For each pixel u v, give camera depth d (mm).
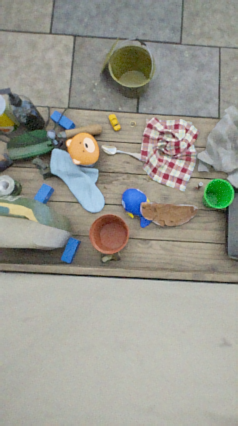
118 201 847
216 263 830
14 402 121
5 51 1836
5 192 790
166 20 1906
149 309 335
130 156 868
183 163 869
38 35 1859
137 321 274
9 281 529
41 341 201
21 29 1861
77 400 125
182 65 1861
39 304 331
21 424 107
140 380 148
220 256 833
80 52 1852
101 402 125
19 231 530
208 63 1869
